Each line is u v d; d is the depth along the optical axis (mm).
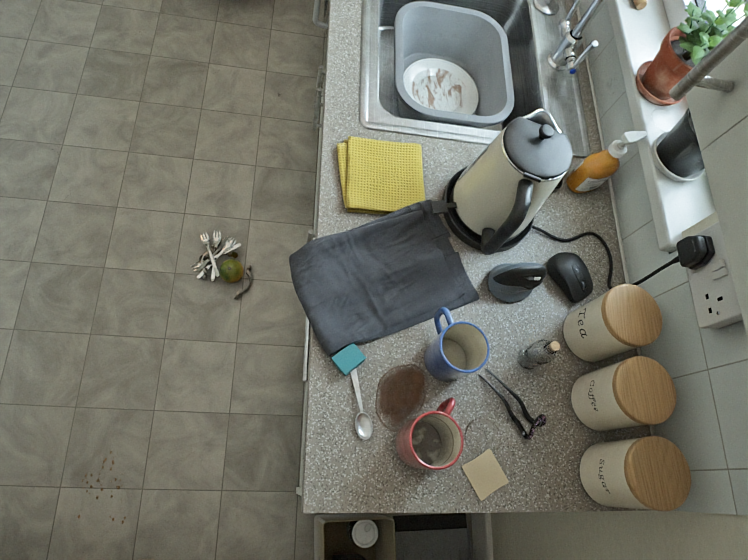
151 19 2124
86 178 1831
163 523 1508
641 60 1046
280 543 1549
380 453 824
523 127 826
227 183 1930
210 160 1949
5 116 1853
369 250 935
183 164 1922
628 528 977
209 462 1590
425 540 1626
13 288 1654
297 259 914
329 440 816
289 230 1912
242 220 1890
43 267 1696
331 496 788
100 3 2104
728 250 425
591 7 1057
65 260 1718
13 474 1476
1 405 1532
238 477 1591
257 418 1662
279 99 2105
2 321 1614
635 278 1008
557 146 824
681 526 851
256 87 2104
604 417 843
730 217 426
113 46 2043
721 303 760
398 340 896
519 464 860
